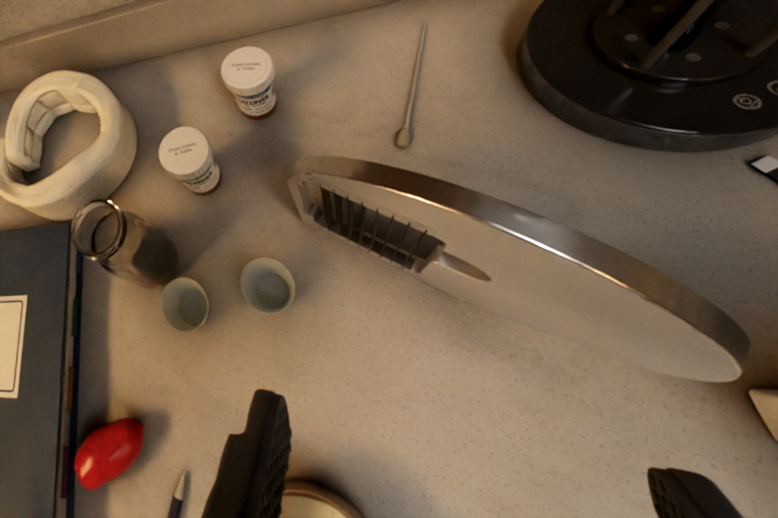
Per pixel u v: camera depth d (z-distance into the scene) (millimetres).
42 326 437
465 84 411
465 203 196
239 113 498
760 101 295
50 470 370
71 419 414
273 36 528
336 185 258
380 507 303
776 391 251
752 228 292
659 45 303
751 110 295
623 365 287
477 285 276
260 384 366
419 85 428
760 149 308
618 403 281
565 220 334
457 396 313
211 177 438
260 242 421
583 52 354
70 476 391
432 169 389
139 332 428
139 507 361
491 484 287
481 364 316
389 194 222
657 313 172
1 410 413
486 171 371
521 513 276
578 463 276
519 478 283
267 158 458
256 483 130
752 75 303
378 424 324
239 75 429
